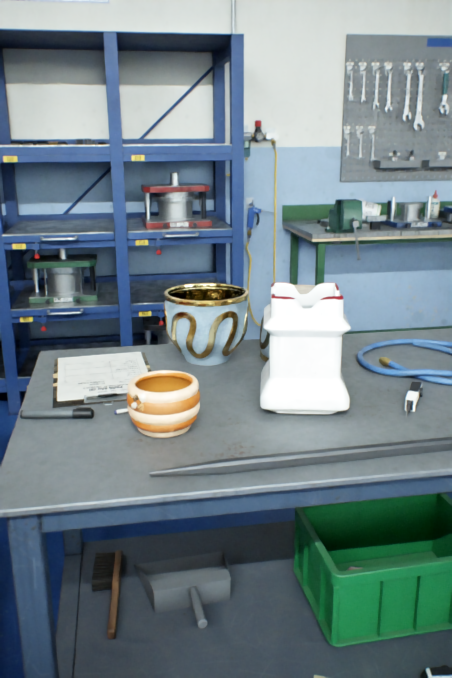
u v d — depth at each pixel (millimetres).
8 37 3031
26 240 3064
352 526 1731
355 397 1401
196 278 3831
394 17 3663
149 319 3563
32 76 3440
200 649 1485
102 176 3619
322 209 3886
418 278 4136
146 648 1489
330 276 4033
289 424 1270
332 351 1268
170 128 3629
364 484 1103
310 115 3737
